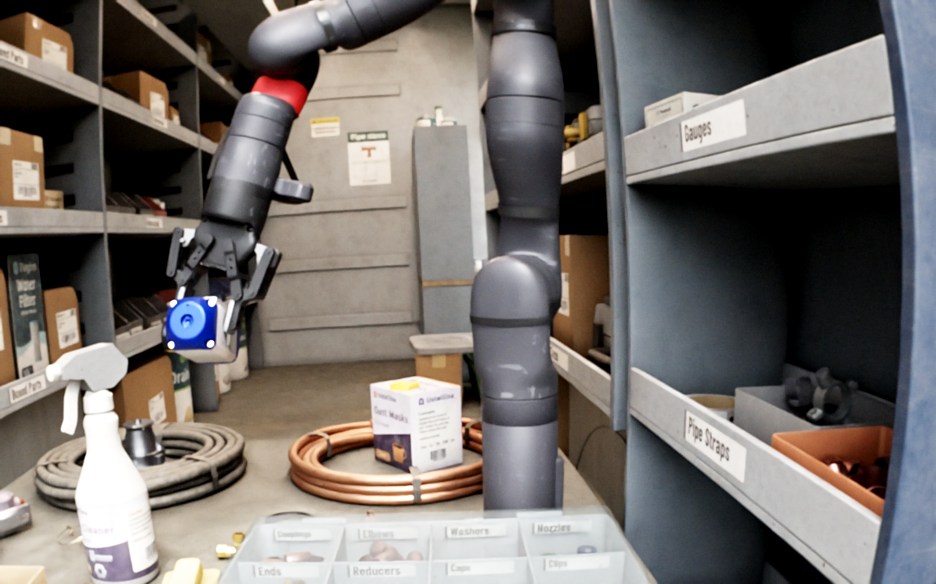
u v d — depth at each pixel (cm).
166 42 220.3
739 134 52.0
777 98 44.6
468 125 359.0
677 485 93.6
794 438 56.1
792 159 49.1
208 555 90.0
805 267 83.7
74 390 76.3
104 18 184.2
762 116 47.5
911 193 31.0
